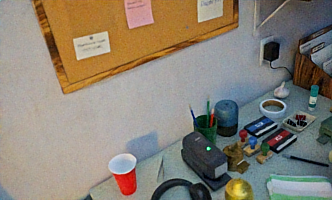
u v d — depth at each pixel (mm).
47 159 850
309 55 1273
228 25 1010
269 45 1154
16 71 713
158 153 1059
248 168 948
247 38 1114
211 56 1048
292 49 1301
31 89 749
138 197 908
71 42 744
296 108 1182
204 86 1087
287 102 1221
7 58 691
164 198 894
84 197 978
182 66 992
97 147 929
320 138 1000
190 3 895
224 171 882
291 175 911
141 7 811
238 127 1126
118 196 920
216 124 1008
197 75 1046
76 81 791
